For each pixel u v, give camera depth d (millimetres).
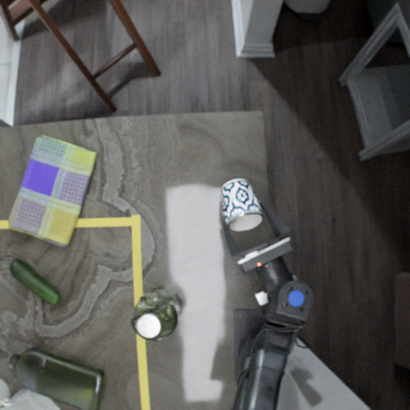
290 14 1966
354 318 1819
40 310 969
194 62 1940
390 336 1808
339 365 1797
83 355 958
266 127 1907
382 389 1781
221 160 1002
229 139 1007
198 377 952
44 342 961
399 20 1205
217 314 967
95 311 969
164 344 960
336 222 1863
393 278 1835
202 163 1002
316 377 1051
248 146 1005
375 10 1811
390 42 1952
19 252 983
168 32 1957
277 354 712
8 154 1008
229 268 977
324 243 1854
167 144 1007
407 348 1565
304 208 1870
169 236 985
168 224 988
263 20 1636
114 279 976
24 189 980
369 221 1862
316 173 1885
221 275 976
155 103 1921
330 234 1858
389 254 1847
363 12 1970
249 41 1832
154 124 1012
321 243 1854
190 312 968
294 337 745
